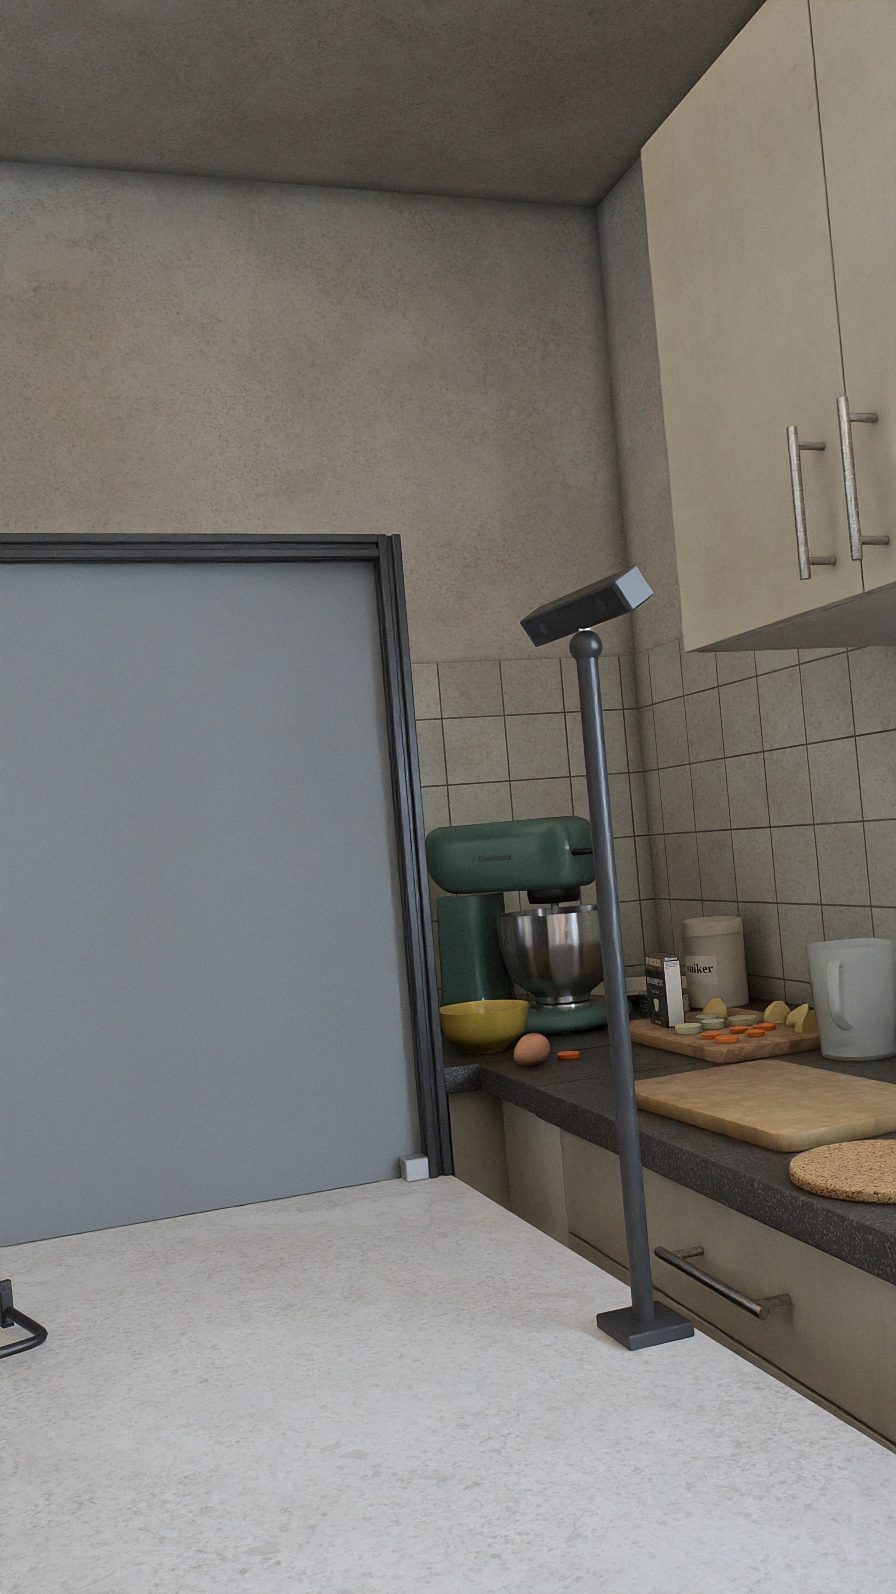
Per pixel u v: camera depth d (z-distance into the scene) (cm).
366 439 253.1
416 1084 164.6
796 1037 177.2
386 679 165.6
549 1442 89.3
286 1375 104.6
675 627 251.2
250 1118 157.7
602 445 268.7
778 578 154.2
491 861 219.1
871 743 194.8
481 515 259.6
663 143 172.8
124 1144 152.6
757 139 152.1
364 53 212.0
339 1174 161.0
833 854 205.9
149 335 241.3
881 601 145.7
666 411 177.0
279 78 216.9
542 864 213.2
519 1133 182.3
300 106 225.5
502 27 208.1
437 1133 163.1
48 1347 115.1
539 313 266.0
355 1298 121.1
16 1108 148.8
